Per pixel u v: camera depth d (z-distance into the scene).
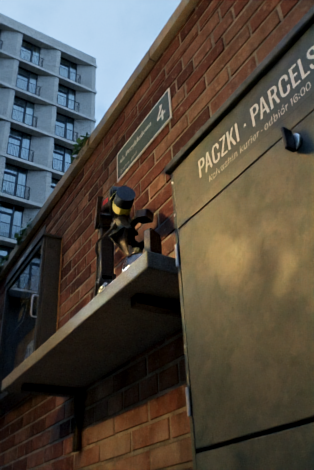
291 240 0.781
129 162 2.300
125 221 1.511
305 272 0.740
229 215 0.941
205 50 1.916
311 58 0.841
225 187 0.979
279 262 0.793
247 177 0.919
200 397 0.890
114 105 2.578
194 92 1.917
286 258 0.781
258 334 0.797
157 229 1.931
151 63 2.328
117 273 2.151
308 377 0.690
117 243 1.468
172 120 2.027
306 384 0.690
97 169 2.698
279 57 0.919
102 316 1.484
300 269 0.750
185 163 1.140
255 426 0.756
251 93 0.973
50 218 3.269
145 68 2.351
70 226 2.879
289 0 1.515
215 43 1.865
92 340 1.659
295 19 1.467
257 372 0.779
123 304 1.417
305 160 0.795
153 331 1.621
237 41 1.726
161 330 1.617
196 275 0.992
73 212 2.876
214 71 1.818
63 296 2.694
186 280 1.019
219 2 1.913
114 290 1.366
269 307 0.789
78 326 1.544
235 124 0.996
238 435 0.784
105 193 2.507
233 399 0.813
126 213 1.533
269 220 0.837
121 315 1.487
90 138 2.803
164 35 2.212
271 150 0.875
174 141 1.976
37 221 3.416
